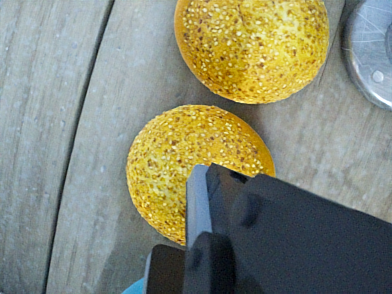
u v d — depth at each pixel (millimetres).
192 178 84
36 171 166
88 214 164
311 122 140
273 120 142
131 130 153
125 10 144
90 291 173
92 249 168
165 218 121
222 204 63
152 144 121
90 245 167
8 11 154
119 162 157
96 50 153
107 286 170
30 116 161
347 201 143
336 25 131
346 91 135
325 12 110
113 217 162
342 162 140
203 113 123
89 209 164
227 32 106
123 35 146
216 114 124
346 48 125
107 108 153
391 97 121
